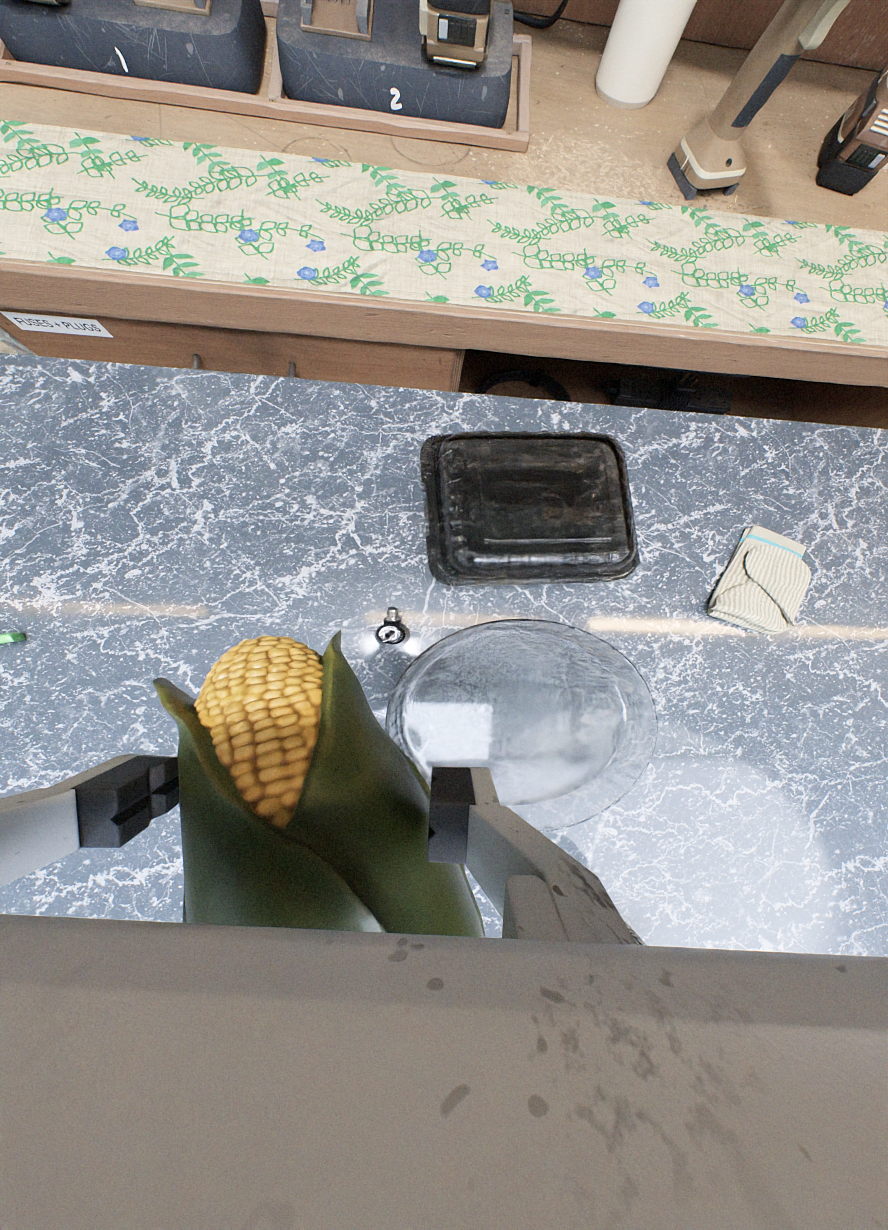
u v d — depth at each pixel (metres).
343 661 0.103
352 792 0.068
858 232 0.394
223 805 0.062
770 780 0.355
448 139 0.363
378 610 0.343
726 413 0.765
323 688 0.088
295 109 0.346
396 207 0.352
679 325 0.364
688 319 0.365
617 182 0.378
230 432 0.351
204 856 0.059
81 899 0.296
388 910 0.056
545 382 0.720
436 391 0.374
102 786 0.065
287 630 0.334
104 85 0.334
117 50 0.319
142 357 0.429
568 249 0.362
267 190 0.342
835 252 0.389
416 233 0.351
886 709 0.374
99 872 0.300
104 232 0.325
